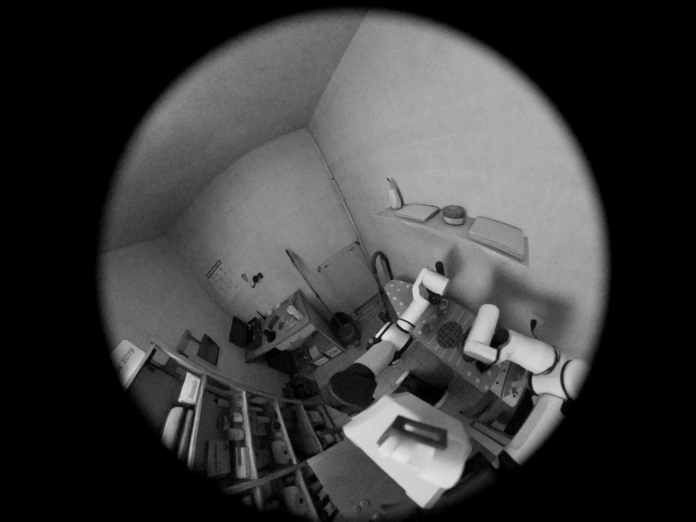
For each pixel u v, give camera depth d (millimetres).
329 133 753
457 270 672
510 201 204
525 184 122
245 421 265
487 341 155
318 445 425
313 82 261
